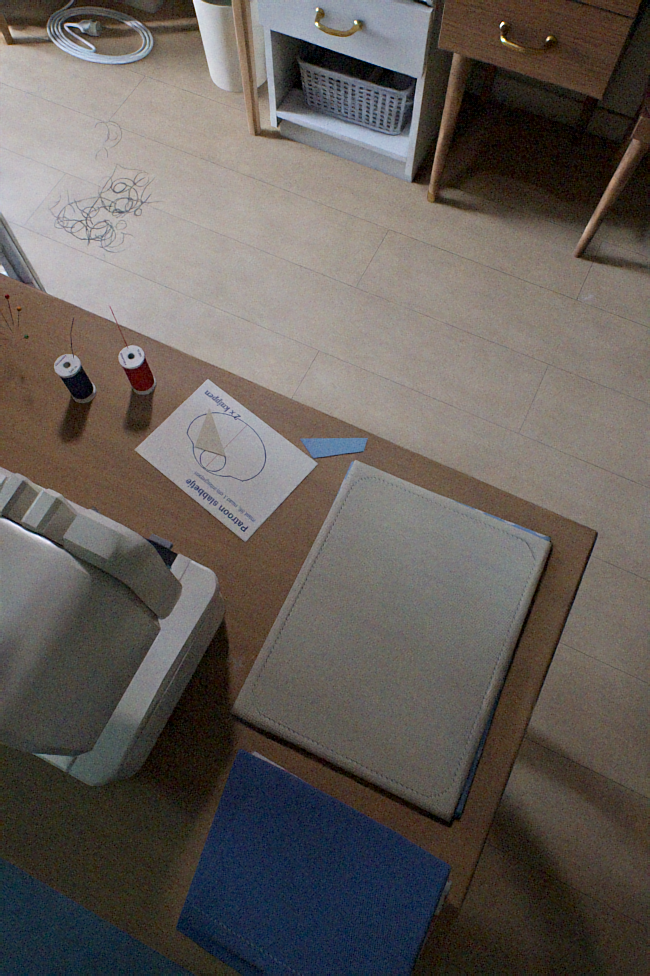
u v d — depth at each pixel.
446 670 0.619
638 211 1.756
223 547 0.667
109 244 1.728
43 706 0.356
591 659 1.354
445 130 1.567
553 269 1.692
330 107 1.720
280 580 0.655
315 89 1.689
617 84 1.727
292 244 1.725
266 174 1.808
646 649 1.360
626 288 1.671
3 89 1.926
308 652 0.626
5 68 1.956
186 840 0.575
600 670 1.346
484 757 0.597
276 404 0.723
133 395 0.728
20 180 1.806
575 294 1.665
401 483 0.685
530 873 1.221
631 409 1.552
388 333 1.629
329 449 0.703
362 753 0.595
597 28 1.203
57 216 1.762
